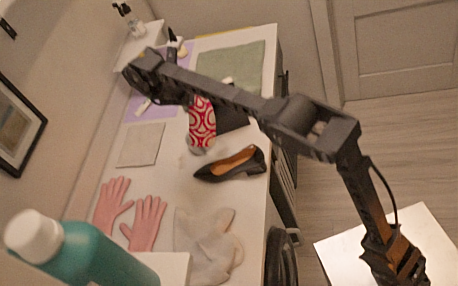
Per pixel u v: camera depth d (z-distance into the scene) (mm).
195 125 1146
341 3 1863
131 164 1400
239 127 1339
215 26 1993
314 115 646
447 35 1940
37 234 456
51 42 1281
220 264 1024
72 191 1304
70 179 1304
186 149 1368
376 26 1954
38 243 459
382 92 2290
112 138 1518
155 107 1561
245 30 1667
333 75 2132
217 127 1323
